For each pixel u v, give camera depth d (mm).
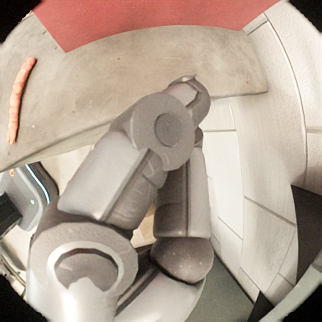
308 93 121
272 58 156
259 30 143
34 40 97
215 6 100
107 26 108
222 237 616
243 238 421
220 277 556
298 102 147
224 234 586
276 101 193
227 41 159
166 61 149
